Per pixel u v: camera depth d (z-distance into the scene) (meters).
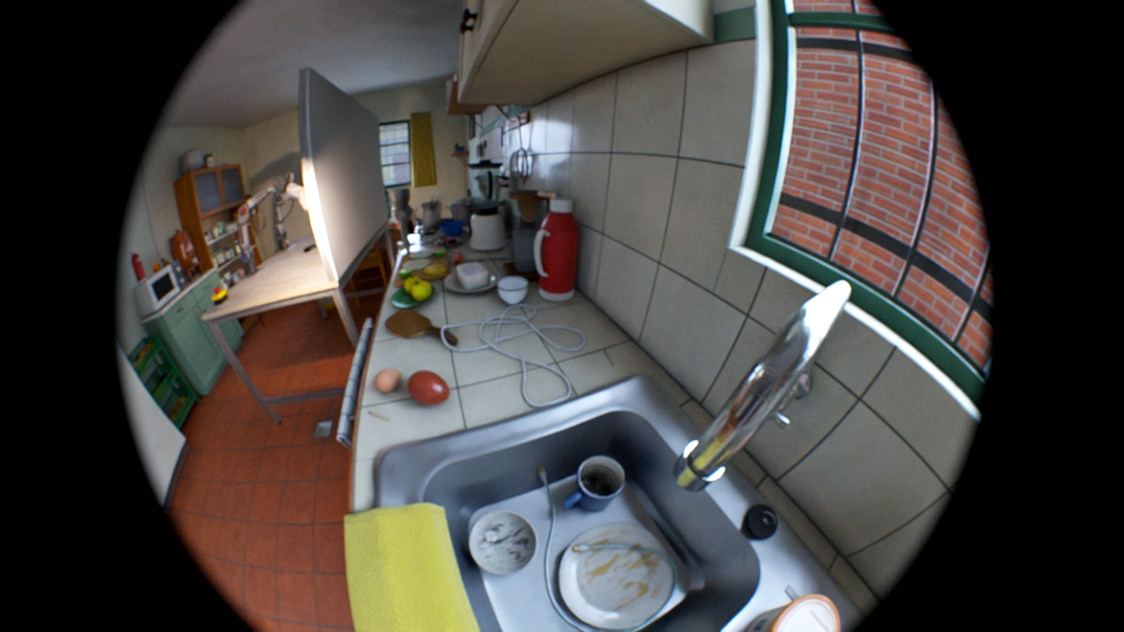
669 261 0.445
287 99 1.369
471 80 0.504
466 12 0.305
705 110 0.289
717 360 0.377
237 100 0.777
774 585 0.133
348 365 1.565
